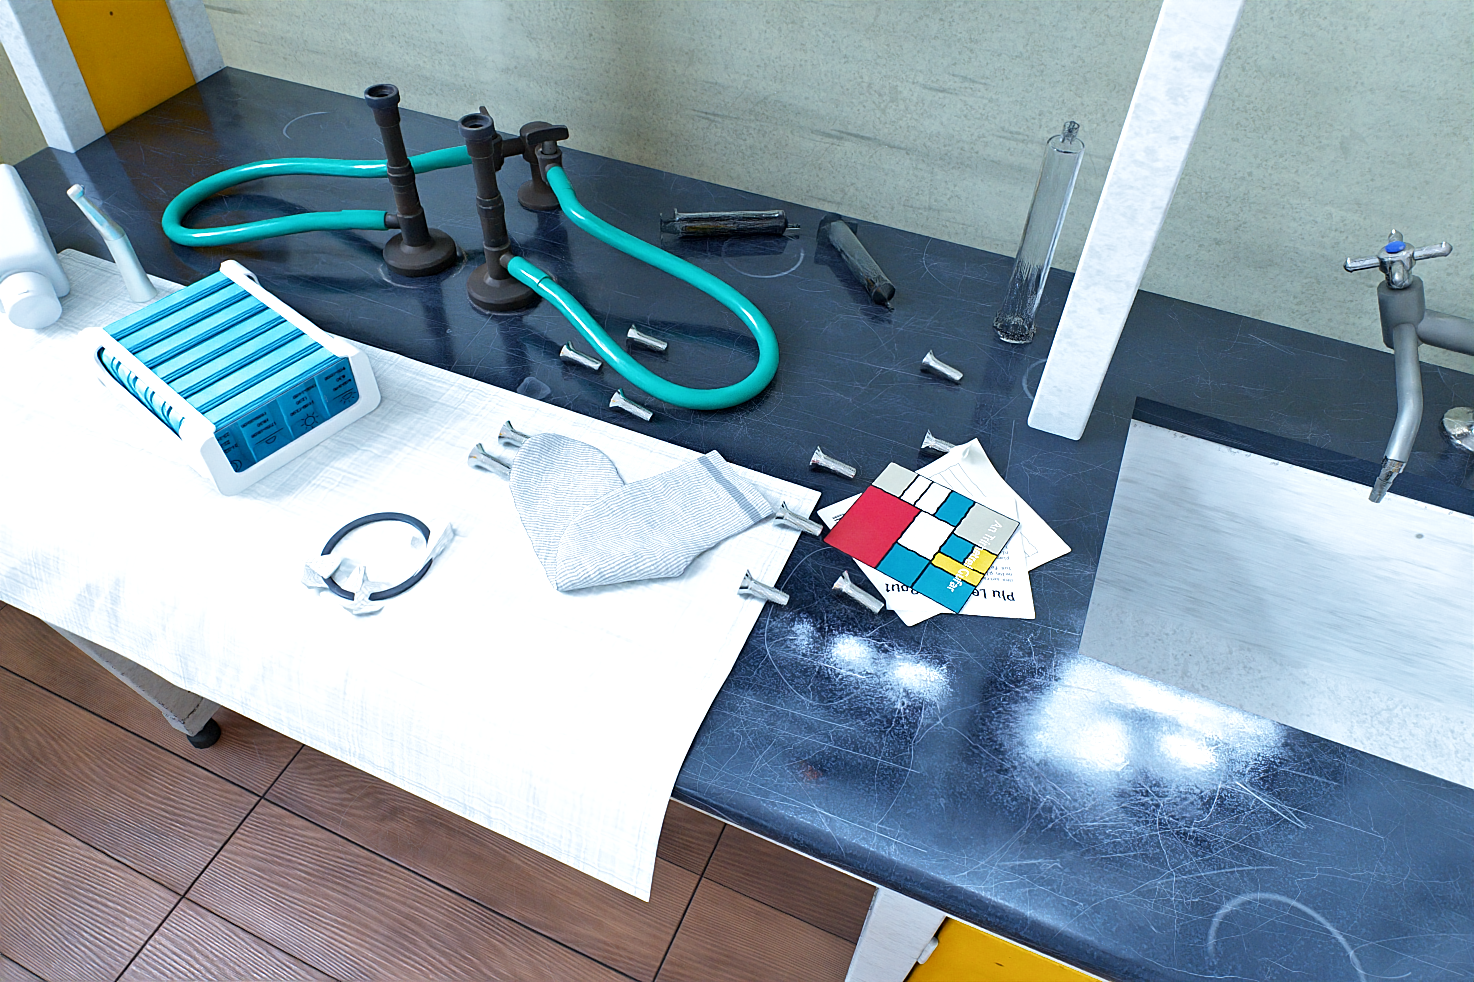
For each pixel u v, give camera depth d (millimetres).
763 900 1275
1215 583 818
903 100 1087
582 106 1263
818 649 577
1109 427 711
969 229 1161
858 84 1095
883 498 657
